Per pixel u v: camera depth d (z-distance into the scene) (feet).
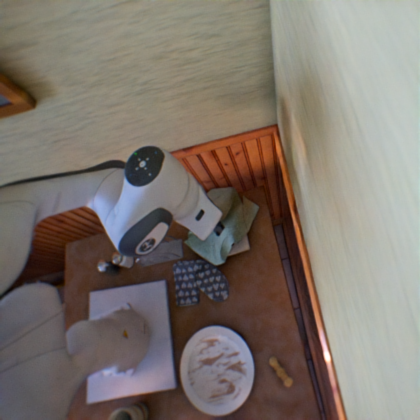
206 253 2.673
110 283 2.583
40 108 1.504
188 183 1.628
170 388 2.190
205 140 2.390
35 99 1.439
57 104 1.529
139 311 2.444
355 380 1.080
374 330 0.681
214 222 1.748
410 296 0.438
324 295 1.577
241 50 1.690
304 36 0.841
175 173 1.477
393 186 0.441
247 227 2.754
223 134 2.394
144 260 2.683
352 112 0.566
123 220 1.354
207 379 2.273
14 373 1.206
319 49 0.709
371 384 0.807
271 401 2.226
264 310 2.550
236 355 2.370
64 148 1.879
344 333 1.143
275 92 2.126
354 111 0.554
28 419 1.164
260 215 2.914
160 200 1.437
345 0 0.475
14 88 1.295
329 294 1.370
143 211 1.390
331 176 0.858
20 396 1.180
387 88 0.398
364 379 0.899
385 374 0.641
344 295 0.996
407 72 0.336
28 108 1.404
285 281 2.661
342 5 0.494
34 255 3.529
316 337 3.099
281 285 2.645
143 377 2.212
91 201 1.464
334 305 1.276
